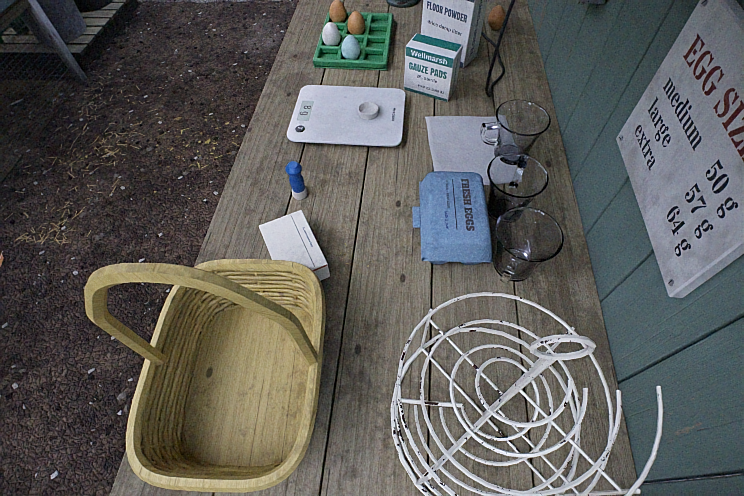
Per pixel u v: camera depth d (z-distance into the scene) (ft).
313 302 1.718
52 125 6.958
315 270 1.892
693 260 1.238
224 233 2.161
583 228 2.161
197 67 7.814
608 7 2.006
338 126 2.526
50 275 5.285
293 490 1.506
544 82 2.848
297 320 1.178
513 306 1.909
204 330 1.802
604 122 1.994
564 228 2.151
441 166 2.403
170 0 9.325
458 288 1.965
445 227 1.871
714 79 1.187
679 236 1.311
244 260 1.698
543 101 2.732
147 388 1.427
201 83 7.526
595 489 1.491
